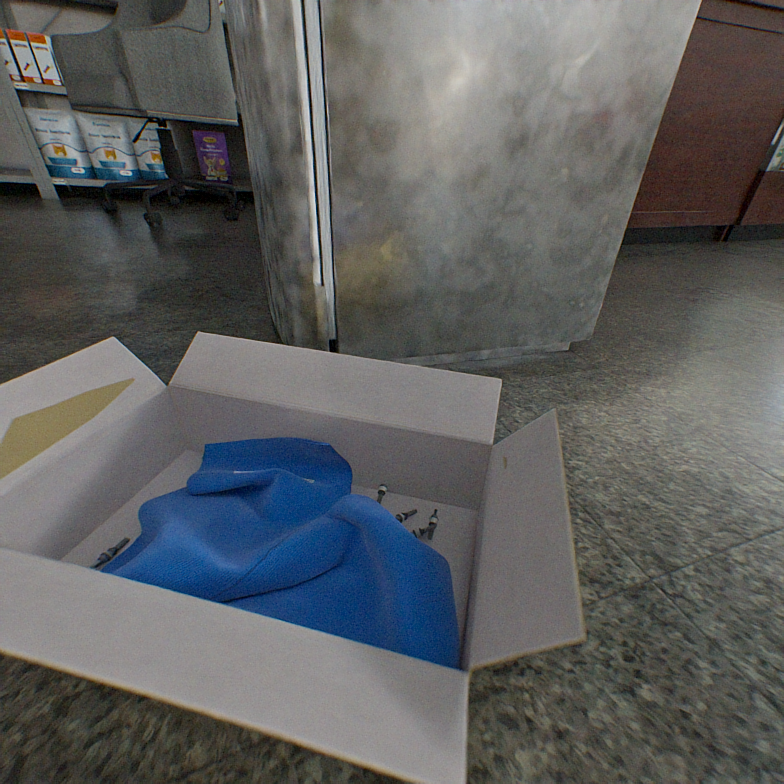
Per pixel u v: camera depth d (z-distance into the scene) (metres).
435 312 0.740
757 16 1.667
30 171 2.403
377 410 0.477
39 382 0.413
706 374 0.864
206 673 0.216
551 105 0.618
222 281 1.229
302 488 0.474
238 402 0.504
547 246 0.740
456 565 0.435
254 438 0.530
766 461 0.621
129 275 1.227
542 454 0.361
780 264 1.834
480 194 0.653
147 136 2.314
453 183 0.632
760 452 0.640
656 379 0.833
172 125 2.595
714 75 1.737
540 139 0.638
